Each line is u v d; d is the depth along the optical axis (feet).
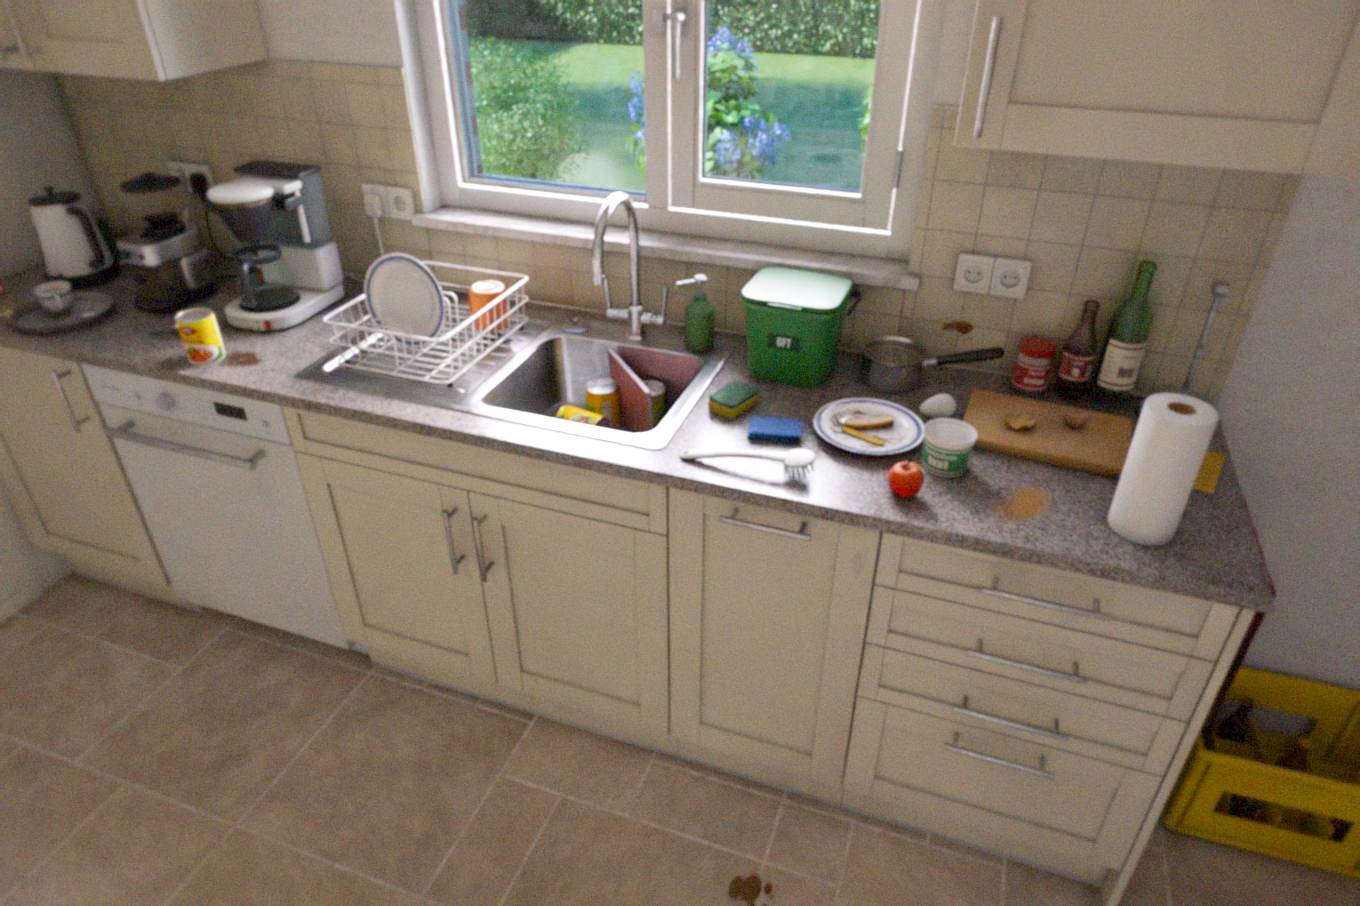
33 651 8.093
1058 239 5.708
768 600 5.659
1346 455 5.789
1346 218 5.130
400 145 7.063
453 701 7.597
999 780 5.754
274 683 7.768
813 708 6.015
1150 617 4.763
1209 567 4.497
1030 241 5.773
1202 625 4.673
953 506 4.941
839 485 5.115
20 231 7.938
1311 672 6.659
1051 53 4.312
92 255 7.632
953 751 5.532
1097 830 5.677
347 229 7.677
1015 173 5.598
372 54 6.771
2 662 7.977
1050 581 4.865
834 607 5.463
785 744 6.298
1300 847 6.255
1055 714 5.320
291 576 7.365
